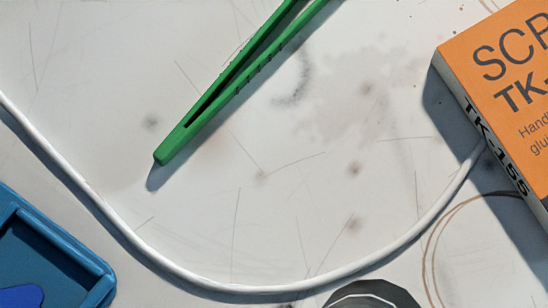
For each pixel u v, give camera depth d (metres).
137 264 0.426
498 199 0.448
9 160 0.429
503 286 0.441
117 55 0.443
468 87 0.440
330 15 0.457
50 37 0.441
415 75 0.455
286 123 0.445
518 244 0.445
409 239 0.437
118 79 0.441
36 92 0.436
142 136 0.437
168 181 0.435
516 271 0.443
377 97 0.452
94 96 0.438
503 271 0.442
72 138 0.434
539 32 0.448
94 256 0.422
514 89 0.442
